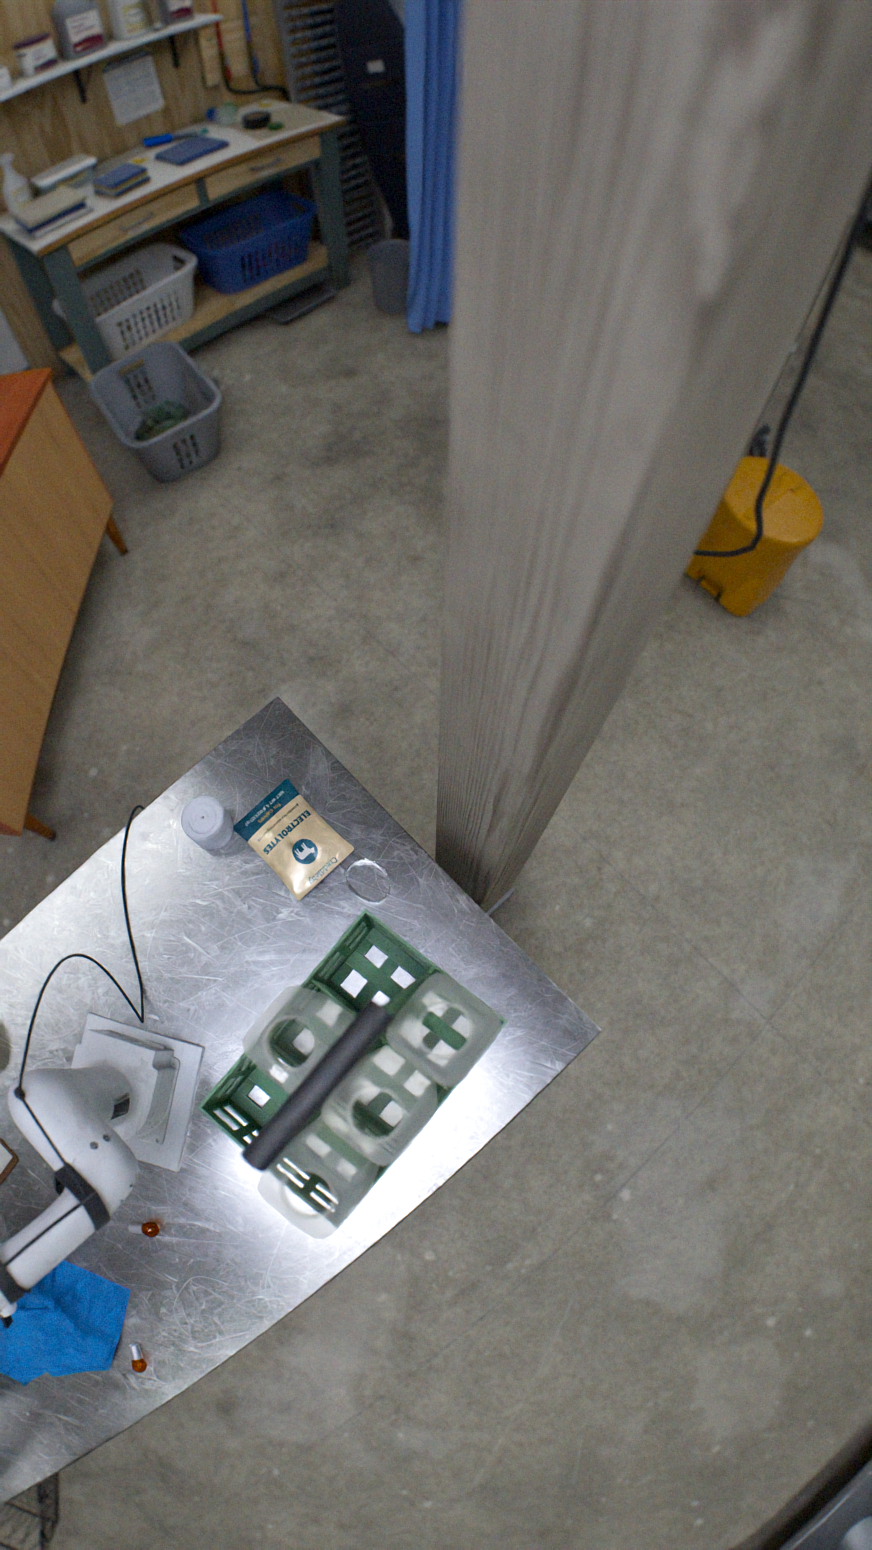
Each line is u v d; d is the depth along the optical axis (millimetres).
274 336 2707
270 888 994
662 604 568
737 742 2061
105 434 2504
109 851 1007
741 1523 1217
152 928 969
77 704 2081
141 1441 1319
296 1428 1368
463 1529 1251
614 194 211
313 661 2135
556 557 426
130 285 2452
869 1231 1547
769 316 269
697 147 173
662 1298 1511
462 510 471
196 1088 890
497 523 450
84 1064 818
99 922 969
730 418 339
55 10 1268
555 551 423
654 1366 1438
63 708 2076
